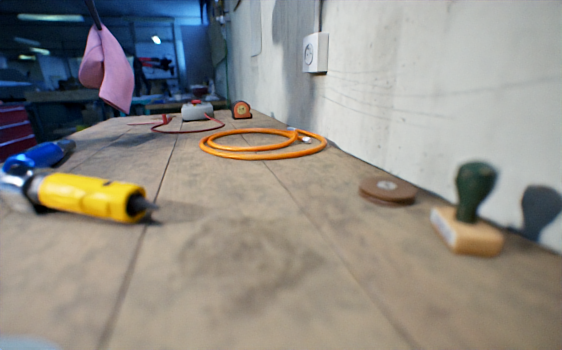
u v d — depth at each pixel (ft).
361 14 1.472
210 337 0.490
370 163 1.554
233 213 0.953
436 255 0.689
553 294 0.557
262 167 1.441
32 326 0.525
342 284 0.605
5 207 1.065
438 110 1.062
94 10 1.700
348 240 0.769
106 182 0.898
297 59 2.479
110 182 0.903
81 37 36.764
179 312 0.546
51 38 36.597
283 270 0.658
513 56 0.792
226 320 0.524
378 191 0.996
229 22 6.563
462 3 0.921
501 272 0.623
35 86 24.324
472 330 0.485
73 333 0.507
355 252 0.715
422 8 1.081
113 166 1.553
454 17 0.954
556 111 0.711
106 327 0.517
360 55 1.526
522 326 0.490
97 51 1.735
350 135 1.734
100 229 0.872
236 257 0.714
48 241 0.814
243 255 0.721
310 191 1.114
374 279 0.616
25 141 6.724
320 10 1.894
